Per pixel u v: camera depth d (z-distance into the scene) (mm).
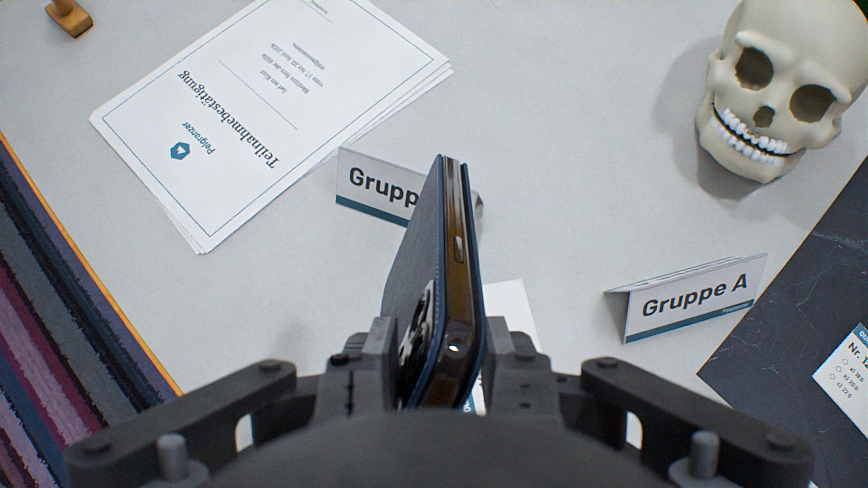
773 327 516
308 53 643
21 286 1336
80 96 627
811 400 488
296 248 551
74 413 1217
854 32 466
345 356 151
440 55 640
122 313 526
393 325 185
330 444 59
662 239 554
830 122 500
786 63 479
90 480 101
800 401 488
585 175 582
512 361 152
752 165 524
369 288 535
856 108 620
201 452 122
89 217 565
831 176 583
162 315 525
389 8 673
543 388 122
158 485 110
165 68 637
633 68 637
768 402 489
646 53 646
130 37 661
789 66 479
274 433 145
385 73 630
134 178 583
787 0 482
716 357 506
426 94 622
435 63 636
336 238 555
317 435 62
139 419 120
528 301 528
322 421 103
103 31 667
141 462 109
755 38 493
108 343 1281
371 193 547
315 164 585
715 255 547
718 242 553
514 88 625
